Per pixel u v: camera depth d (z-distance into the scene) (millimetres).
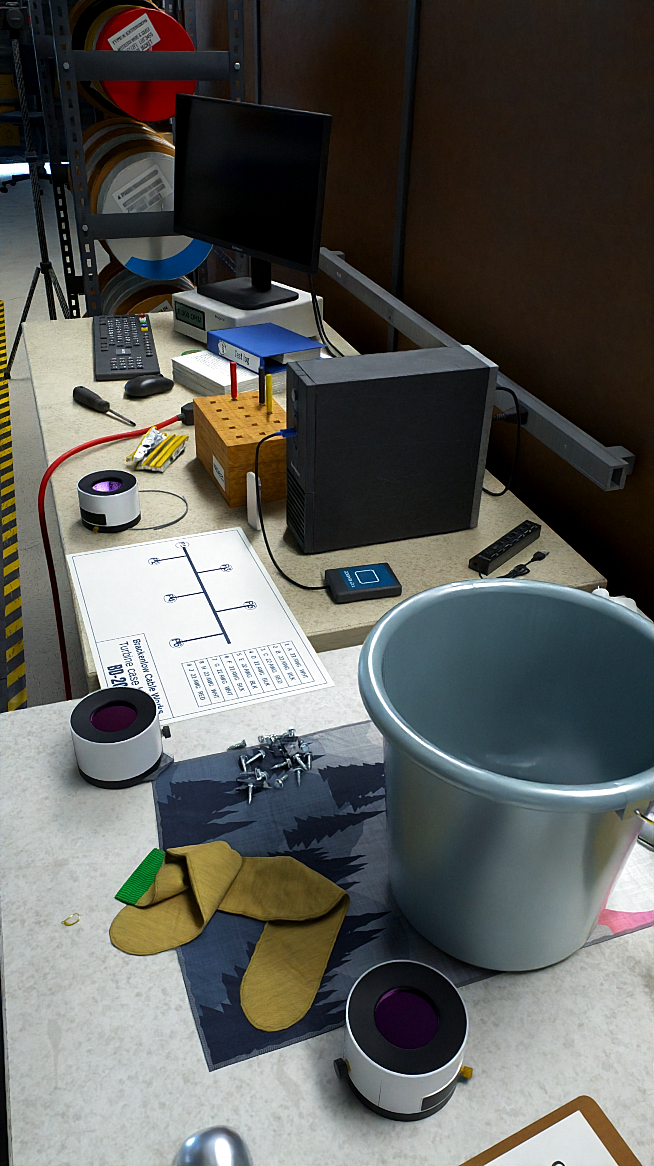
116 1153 676
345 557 1403
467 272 1783
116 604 1280
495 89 1582
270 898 865
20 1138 684
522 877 709
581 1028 767
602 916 860
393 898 872
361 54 2099
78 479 1605
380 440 1334
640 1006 785
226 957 815
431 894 775
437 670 872
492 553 1379
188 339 2267
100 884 879
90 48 2389
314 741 1053
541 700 897
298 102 2564
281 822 949
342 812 962
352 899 870
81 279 3236
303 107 2531
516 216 1583
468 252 1766
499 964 791
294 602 1295
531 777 941
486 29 1579
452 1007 709
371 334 2316
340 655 1194
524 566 1381
